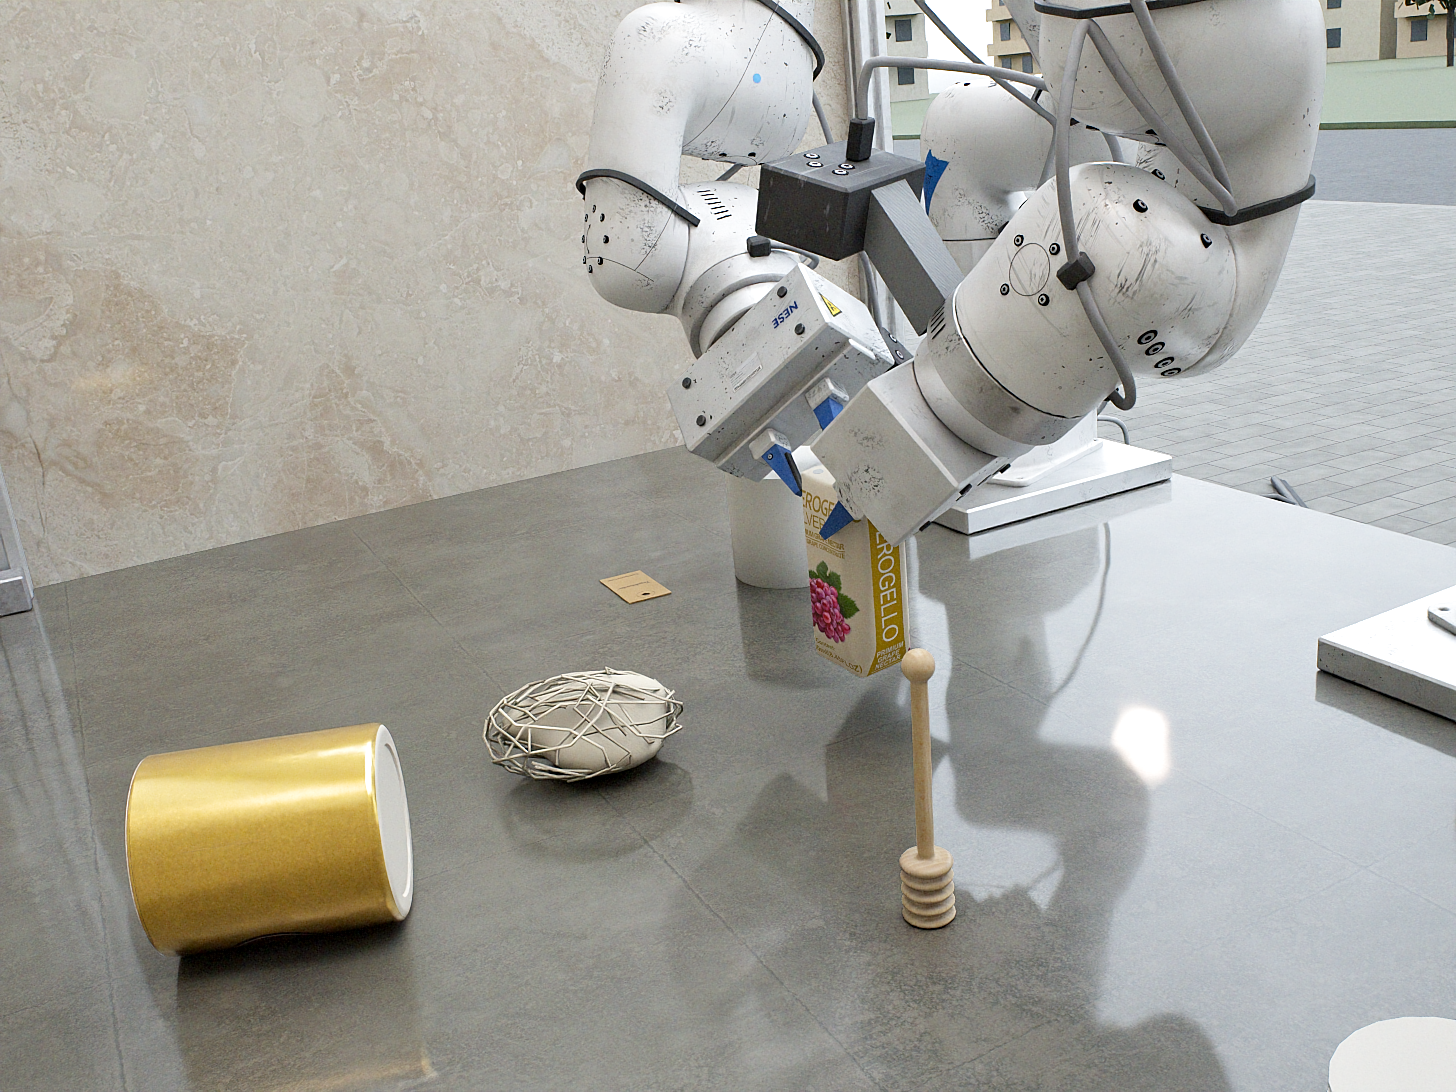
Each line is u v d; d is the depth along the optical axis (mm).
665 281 745
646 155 723
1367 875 504
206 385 1049
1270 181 522
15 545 985
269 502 1093
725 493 1087
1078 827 559
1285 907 491
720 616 829
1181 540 878
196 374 1043
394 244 1090
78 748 731
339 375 1095
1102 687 683
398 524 1094
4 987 519
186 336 1033
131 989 511
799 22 749
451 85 1080
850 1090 424
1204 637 728
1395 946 462
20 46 933
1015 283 516
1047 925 496
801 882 541
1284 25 487
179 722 753
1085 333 503
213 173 1014
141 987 512
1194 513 927
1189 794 574
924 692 478
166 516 1058
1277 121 513
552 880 560
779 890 537
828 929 508
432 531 1065
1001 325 524
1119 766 604
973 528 929
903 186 581
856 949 494
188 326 1032
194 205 1013
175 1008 497
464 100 1088
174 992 507
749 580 876
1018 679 702
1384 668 637
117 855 613
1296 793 566
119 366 1016
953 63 571
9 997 512
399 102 1064
